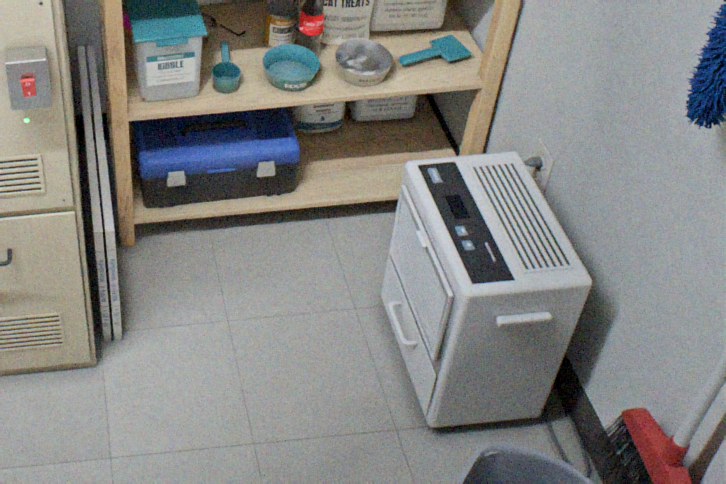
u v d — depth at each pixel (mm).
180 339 2276
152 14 2198
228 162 2387
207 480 2008
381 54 2308
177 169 2386
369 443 2049
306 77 2290
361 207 2558
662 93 1644
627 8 1725
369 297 2336
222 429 2094
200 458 2046
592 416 1978
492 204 1920
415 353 2063
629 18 1721
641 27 1687
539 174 2104
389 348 2224
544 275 1781
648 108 1688
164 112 2230
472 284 1774
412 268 2022
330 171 2533
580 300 1793
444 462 2007
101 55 2634
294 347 2241
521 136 2193
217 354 2239
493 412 2008
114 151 2292
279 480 1998
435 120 2658
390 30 2402
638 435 1676
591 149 1893
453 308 1823
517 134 2212
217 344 2259
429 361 1979
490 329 1829
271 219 2545
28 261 1979
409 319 2083
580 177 1945
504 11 2116
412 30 2411
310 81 2250
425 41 2374
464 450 2025
